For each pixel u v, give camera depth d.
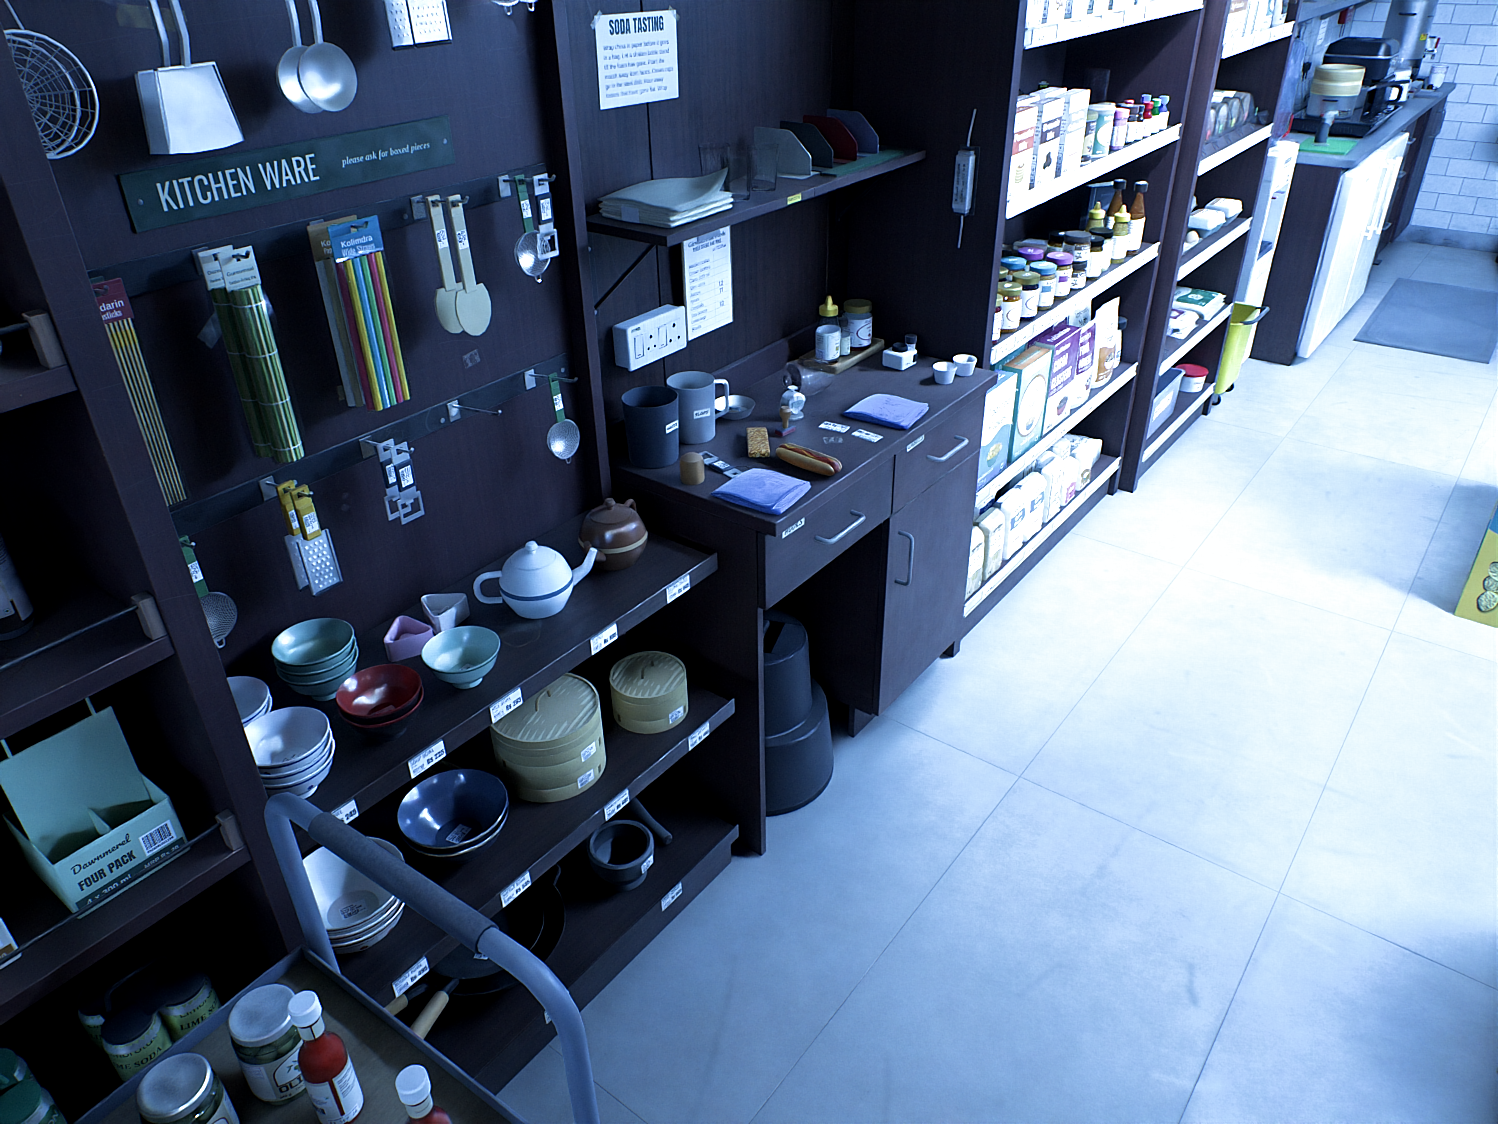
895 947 2.183
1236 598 3.246
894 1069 1.954
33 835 1.181
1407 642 3.036
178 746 1.281
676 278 2.182
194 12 1.296
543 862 1.783
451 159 1.642
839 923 2.238
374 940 1.586
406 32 1.463
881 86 2.419
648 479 2.086
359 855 1.084
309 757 1.400
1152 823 2.462
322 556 1.560
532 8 1.539
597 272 1.998
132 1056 1.305
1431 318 5.334
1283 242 4.645
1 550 1.078
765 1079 1.943
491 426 1.879
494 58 1.653
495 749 1.899
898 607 2.536
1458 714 2.765
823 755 2.530
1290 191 4.545
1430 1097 1.887
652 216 1.845
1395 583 3.298
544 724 1.865
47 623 1.140
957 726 2.767
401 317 1.662
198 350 1.426
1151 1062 1.955
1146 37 3.125
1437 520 3.624
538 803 1.901
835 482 2.053
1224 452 4.103
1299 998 2.062
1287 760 2.632
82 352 0.965
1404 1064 1.942
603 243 1.988
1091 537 3.575
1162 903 2.265
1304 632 3.088
